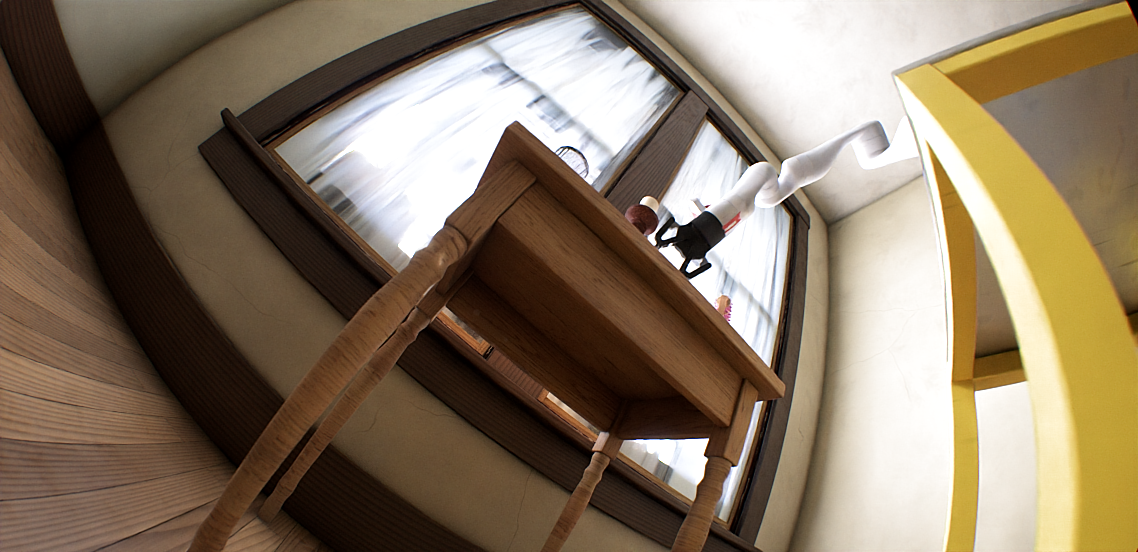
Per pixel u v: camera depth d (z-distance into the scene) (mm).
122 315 387
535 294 642
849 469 1050
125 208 427
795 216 1908
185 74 575
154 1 343
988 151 78
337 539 498
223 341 511
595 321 605
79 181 338
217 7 564
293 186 643
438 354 723
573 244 437
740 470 1062
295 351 597
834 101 1611
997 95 103
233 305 553
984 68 100
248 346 549
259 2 695
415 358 698
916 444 850
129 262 419
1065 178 89
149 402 317
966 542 140
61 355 144
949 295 221
